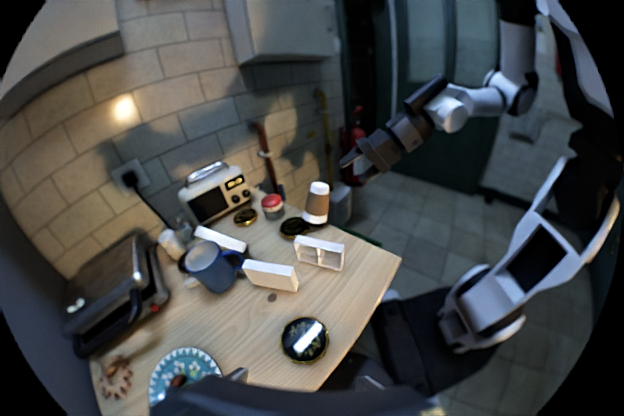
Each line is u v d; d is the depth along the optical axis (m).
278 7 0.391
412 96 0.287
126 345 0.211
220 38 0.422
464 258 0.958
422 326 0.598
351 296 0.292
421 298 0.706
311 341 0.227
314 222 0.430
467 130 1.223
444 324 0.464
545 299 0.471
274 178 0.721
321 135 0.949
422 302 0.688
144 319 0.268
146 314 0.263
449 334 0.424
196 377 0.184
